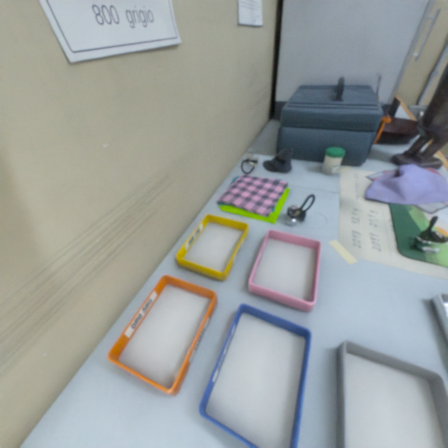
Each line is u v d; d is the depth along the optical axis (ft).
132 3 0.845
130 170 1.022
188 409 0.810
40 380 0.830
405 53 2.355
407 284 1.133
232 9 1.597
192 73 1.310
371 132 1.856
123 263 1.111
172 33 1.067
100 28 0.751
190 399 0.832
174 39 1.081
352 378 0.834
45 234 0.735
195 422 0.781
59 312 0.843
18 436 0.798
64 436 0.776
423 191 1.633
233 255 1.239
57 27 0.640
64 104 0.704
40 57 0.621
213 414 0.781
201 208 1.837
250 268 1.276
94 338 1.038
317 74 2.778
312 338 0.967
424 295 1.082
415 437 0.706
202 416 0.723
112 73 0.834
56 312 0.831
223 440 0.742
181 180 1.453
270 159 2.342
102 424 0.794
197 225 1.599
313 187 1.878
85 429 0.786
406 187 1.665
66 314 0.873
